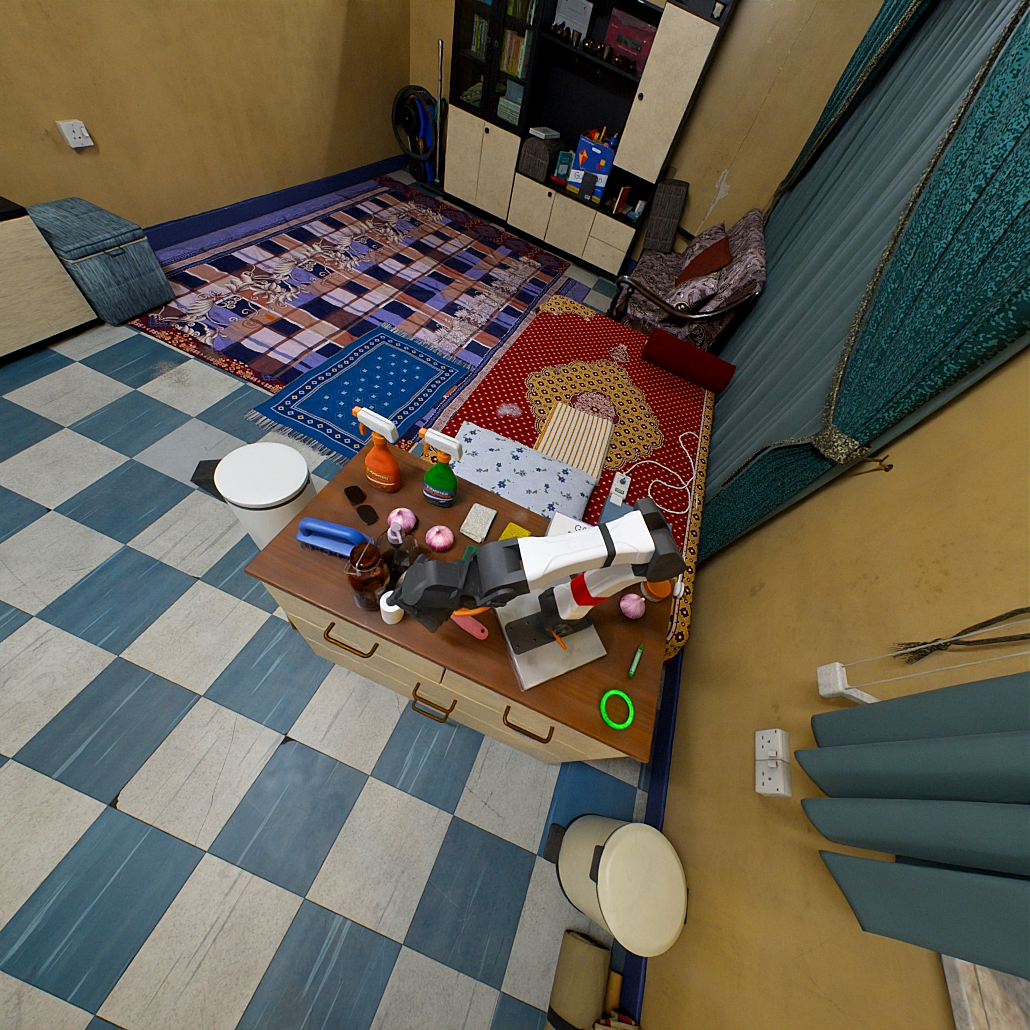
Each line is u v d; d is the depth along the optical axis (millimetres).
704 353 2212
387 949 1056
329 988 994
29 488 1446
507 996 1066
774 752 973
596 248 3620
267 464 1276
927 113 1578
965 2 1685
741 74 2894
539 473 1427
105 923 958
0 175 1698
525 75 3115
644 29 2736
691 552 1578
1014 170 861
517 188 3493
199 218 2472
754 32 2740
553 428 1764
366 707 1347
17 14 1563
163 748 1157
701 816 1152
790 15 2641
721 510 1626
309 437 1889
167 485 1586
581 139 3188
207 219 2517
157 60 1991
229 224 2656
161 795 1103
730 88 2960
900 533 956
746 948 856
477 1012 1037
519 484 1375
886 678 834
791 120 2971
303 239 2804
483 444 1449
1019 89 968
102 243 1747
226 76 2287
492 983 1072
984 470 836
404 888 1129
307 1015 962
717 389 2253
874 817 553
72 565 1349
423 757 1312
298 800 1172
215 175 2460
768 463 1452
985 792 482
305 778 1204
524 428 1719
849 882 586
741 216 3467
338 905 1076
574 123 3386
